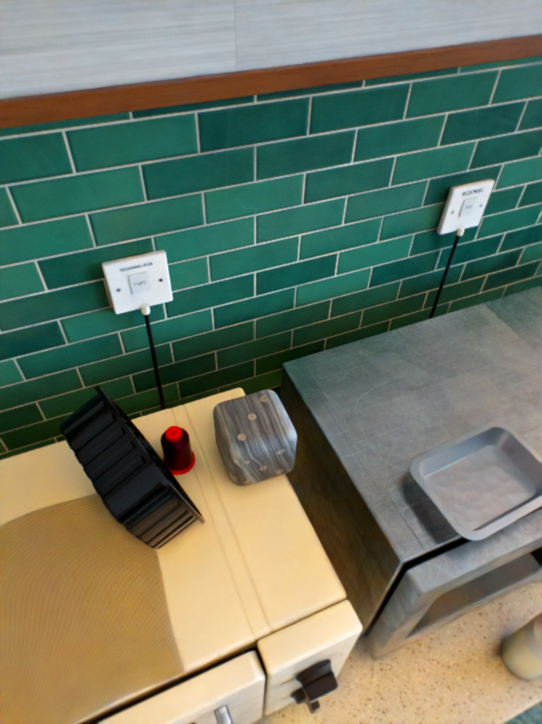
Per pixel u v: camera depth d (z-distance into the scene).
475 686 0.750
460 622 0.810
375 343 0.791
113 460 0.523
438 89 0.693
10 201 0.572
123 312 0.729
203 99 0.575
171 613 0.554
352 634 0.547
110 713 0.508
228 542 0.610
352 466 0.638
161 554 0.598
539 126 0.816
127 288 0.702
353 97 0.651
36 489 0.653
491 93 0.733
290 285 0.840
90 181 0.592
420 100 0.694
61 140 0.550
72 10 0.484
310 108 0.638
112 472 0.514
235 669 0.521
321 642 0.539
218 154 0.632
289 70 0.591
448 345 0.791
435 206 0.847
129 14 0.504
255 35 0.563
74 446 0.543
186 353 0.854
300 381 0.734
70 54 0.508
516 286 1.122
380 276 0.915
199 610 0.557
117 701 0.500
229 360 0.910
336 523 0.730
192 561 0.593
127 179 0.608
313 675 0.568
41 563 0.588
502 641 0.792
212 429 0.723
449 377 0.745
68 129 0.545
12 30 0.477
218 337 0.858
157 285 0.719
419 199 0.822
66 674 0.512
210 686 0.510
